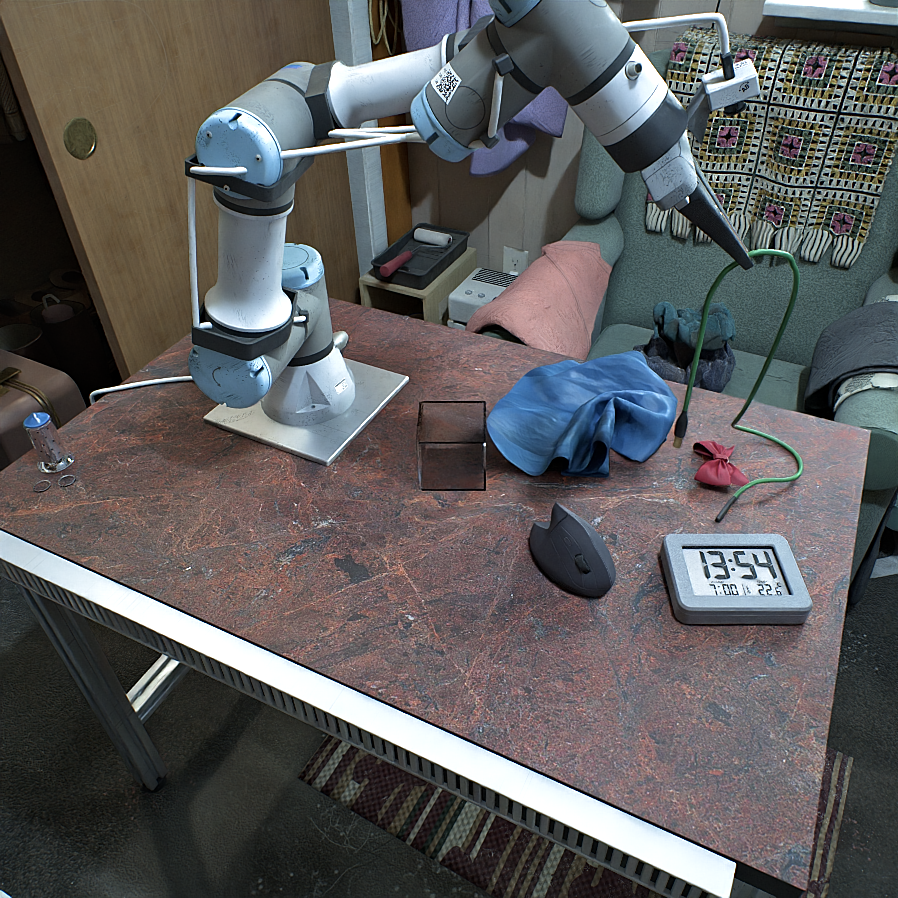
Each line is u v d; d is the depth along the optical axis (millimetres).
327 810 1353
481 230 2085
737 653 741
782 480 900
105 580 833
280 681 734
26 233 2143
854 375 1257
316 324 945
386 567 833
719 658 737
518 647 752
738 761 660
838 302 1531
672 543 813
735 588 773
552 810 636
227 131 651
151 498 924
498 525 876
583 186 1572
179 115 1367
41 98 1135
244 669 745
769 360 779
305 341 949
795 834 614
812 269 1525
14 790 1394
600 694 712
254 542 866
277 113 678
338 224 1891
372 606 794
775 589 771
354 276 2022
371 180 1919
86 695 1190
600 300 1548
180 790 1387
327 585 817
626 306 1741
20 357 1638
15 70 1100
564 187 1899
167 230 1418
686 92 1462
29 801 1378
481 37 573
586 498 905
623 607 785
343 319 1222
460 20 1602
